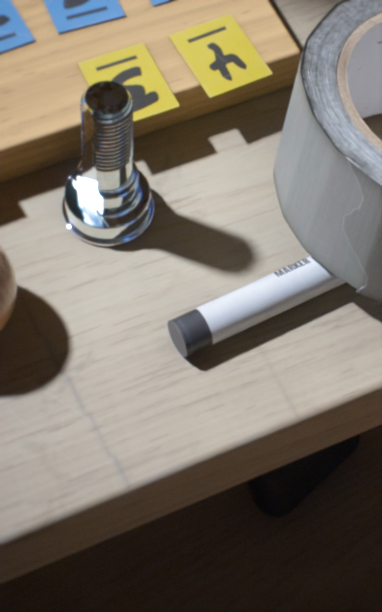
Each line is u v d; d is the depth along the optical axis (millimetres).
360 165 469
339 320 511
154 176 536
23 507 465
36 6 549
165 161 540
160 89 533
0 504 465
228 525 899
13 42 538
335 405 495
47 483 470
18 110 523
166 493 485
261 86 554
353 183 474
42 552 477
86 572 876
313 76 489
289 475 877
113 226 512
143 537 891
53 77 532
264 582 883
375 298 500
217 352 501
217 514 903
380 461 931
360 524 907
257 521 902
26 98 526
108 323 503
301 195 499
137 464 477
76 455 476
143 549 887
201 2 557
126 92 480
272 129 552
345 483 921
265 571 886
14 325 499
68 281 510
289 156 504
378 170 469
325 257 502
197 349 493
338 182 478
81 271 512
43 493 468
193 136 547
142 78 535
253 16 556
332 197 484
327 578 887
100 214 514
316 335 507
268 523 902
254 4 559
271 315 503
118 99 478
